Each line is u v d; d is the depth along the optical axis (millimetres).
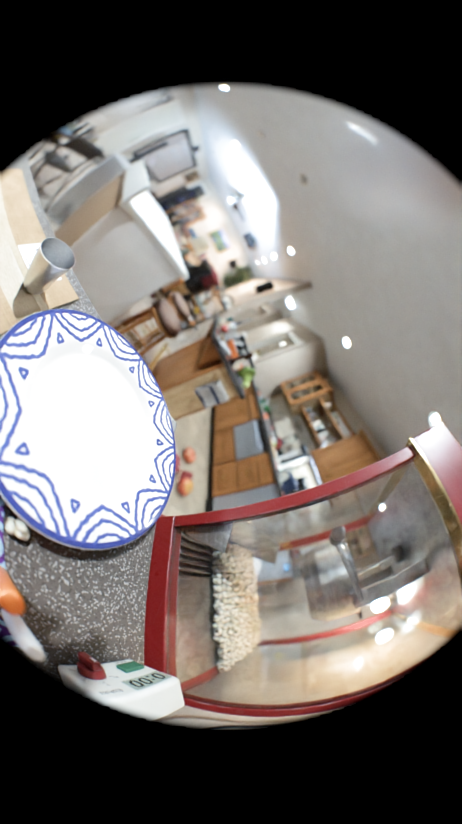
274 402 3794
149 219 605
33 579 50
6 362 80
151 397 282
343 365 2722
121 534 138
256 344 4226
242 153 1263
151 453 244
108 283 814
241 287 5243
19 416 90
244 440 2564
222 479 2234
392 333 1275
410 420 1361
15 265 83
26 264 98
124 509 160
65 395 146
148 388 280
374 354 1728
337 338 2559
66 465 126
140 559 163
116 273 775
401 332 1143
